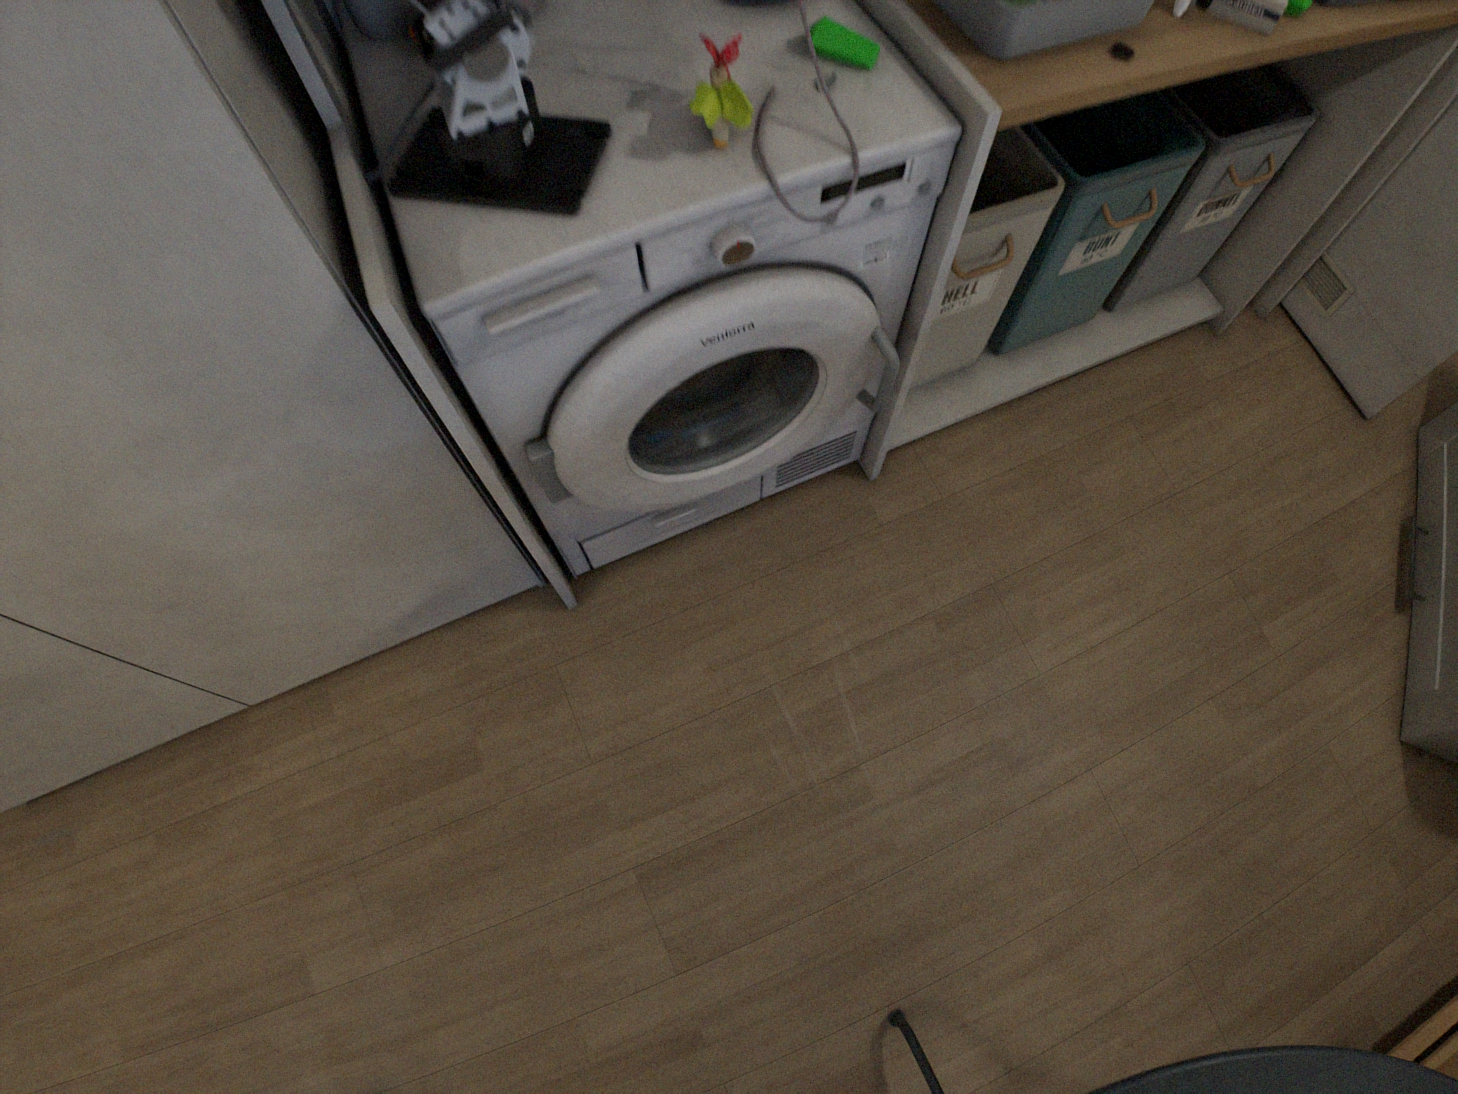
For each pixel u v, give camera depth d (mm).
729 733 1411
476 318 769
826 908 1302
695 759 1395
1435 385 1674
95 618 919
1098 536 1539
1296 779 1358
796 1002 1247
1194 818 1340
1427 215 1301
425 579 1239
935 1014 1235
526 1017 1238
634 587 1510
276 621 1142
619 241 757
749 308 893
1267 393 1660
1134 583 1503
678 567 1523
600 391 918
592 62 844
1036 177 1183
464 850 1338
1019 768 1381
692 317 878
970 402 1571
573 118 795
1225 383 1669
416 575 1214
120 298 568
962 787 1372
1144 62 802
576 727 1416
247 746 1400
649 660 1460
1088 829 1339
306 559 1034
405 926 1289
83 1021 1207
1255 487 1576
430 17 589
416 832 1348
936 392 1579
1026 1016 1229
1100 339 1627
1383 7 873
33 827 1333
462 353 805
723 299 880
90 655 984
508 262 738
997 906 1297
